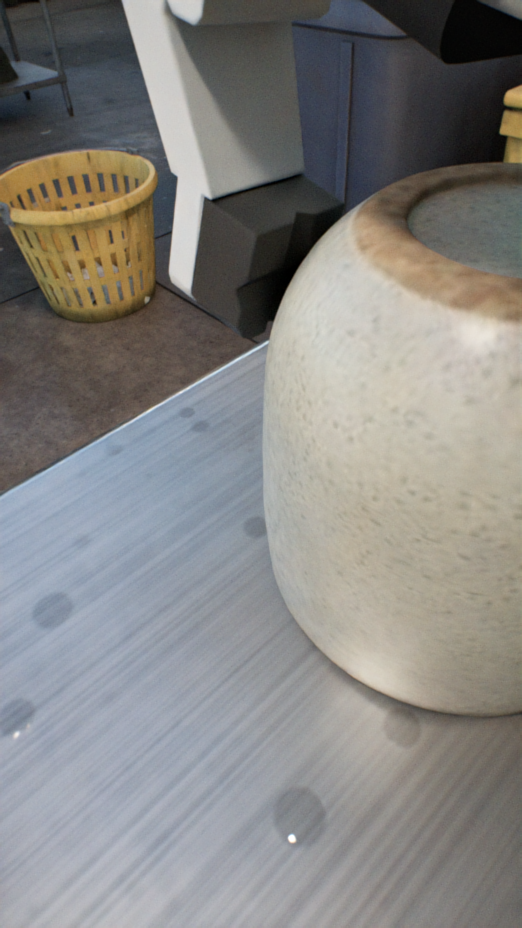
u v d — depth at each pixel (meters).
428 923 0.067
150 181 1.596
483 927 0.066
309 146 1.346
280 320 0.072
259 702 0.085
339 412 0.060
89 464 0.121
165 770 0.079
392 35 1.067
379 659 0.077
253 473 0.117
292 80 0.078
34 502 0.114
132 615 0.096
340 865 0.071
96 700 0.086
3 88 2.980
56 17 5.511
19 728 0.084
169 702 0.086
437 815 0.074
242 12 0.063
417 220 0.066
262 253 0.073
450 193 0.071
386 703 0.084
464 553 0.058
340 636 0.080
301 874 0.070
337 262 0.064
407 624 0.068
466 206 0.068
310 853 0.072
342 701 0.085
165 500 0.113
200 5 0.059
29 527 0.110
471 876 0.070
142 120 3.158
